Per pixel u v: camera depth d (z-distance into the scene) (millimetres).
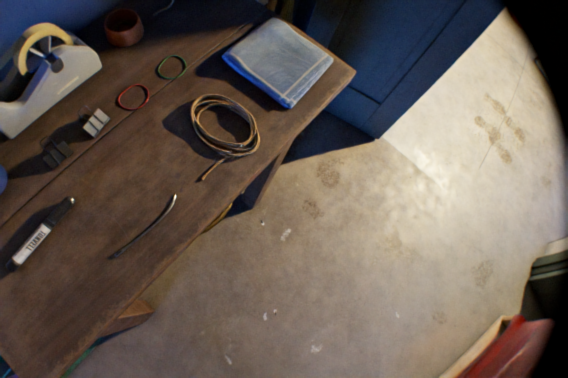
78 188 448
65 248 422
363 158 1336
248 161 478
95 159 463
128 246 426
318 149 1334
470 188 1332
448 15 768
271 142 491
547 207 1341
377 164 1332
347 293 1160
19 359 374
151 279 419
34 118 471
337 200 1270
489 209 1308
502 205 1320
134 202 447
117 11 520
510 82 1573
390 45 954
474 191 1330
